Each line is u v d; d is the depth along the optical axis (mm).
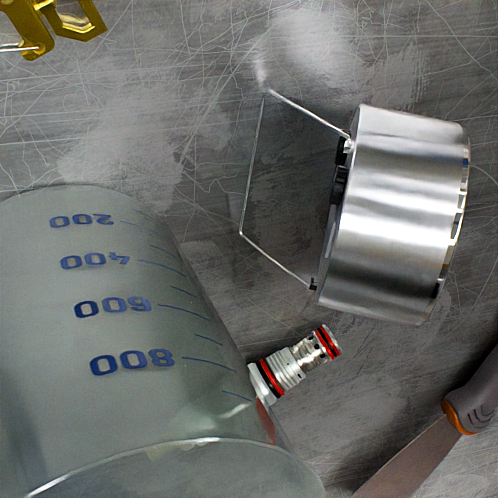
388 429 464
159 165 293
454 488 541
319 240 348
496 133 348
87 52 256
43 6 237
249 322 363
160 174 296
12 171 272
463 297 412
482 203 373
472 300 417
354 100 308
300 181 323
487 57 320
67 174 281
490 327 439
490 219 382
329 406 427
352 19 286
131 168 289
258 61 282
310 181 325
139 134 282
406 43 301
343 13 283
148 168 292
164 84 274
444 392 462
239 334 366
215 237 324
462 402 447
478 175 360
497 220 385
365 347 407
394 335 410
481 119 340
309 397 416
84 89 264
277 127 302
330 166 324
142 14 255
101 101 269
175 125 285
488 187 368
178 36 265
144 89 272
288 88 293
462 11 301
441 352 436
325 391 418
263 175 314
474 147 348
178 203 307
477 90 329
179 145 291
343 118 312
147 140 285
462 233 381
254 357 379
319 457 454
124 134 280
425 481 520
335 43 289
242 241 331
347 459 467
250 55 279
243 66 281
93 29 247
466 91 327
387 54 301
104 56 259
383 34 295
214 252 329
